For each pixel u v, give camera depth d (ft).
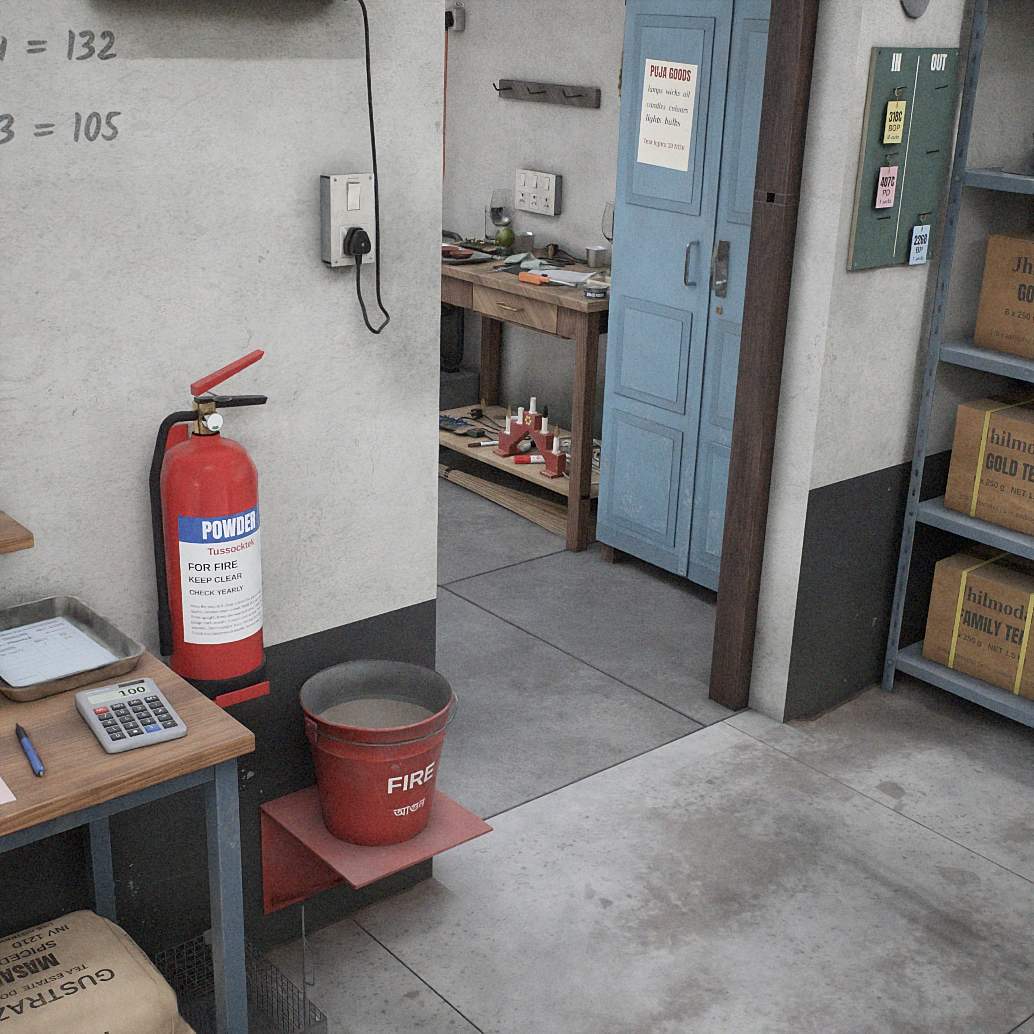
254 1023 7.778
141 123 6.439
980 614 11.254
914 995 8.210
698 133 12.182
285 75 6.832
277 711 7.934
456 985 8.158
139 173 6.501
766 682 11.316
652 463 13.434
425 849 7.672
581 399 14.053
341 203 7.099
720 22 11.777
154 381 6.855
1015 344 10.627
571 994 8.118
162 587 6.782
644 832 9.727
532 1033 7.801
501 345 17.341
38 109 6.124
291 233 7.105
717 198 12.170
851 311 10.282
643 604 13.414
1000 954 8.595
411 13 7.184
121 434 6.824
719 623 11.359
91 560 6.916
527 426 15.143
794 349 10.417
